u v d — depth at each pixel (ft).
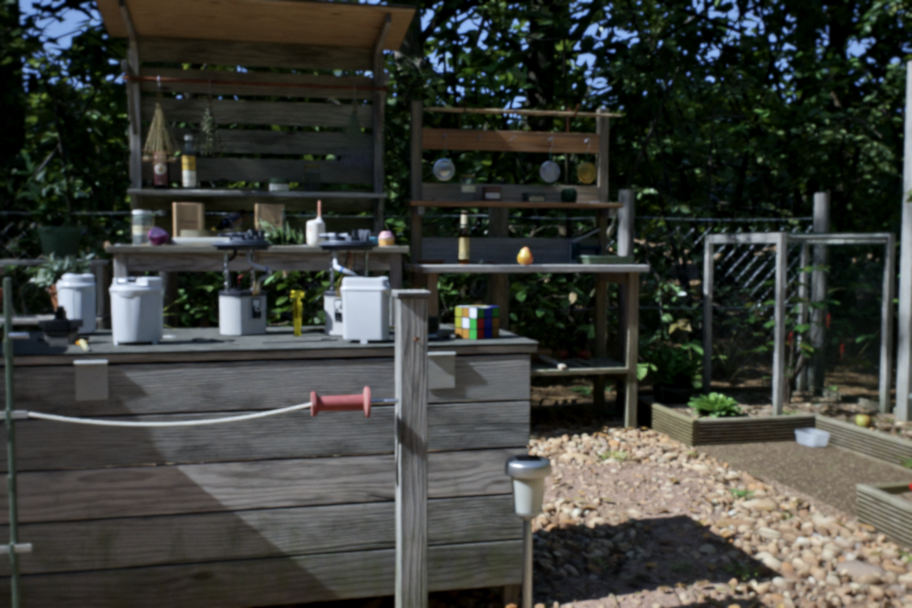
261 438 5.989
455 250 13.345
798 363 13.653
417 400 5.611
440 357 6.217
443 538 6.315
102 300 11.853
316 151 12.925
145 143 12.406
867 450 11.156
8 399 5.141
